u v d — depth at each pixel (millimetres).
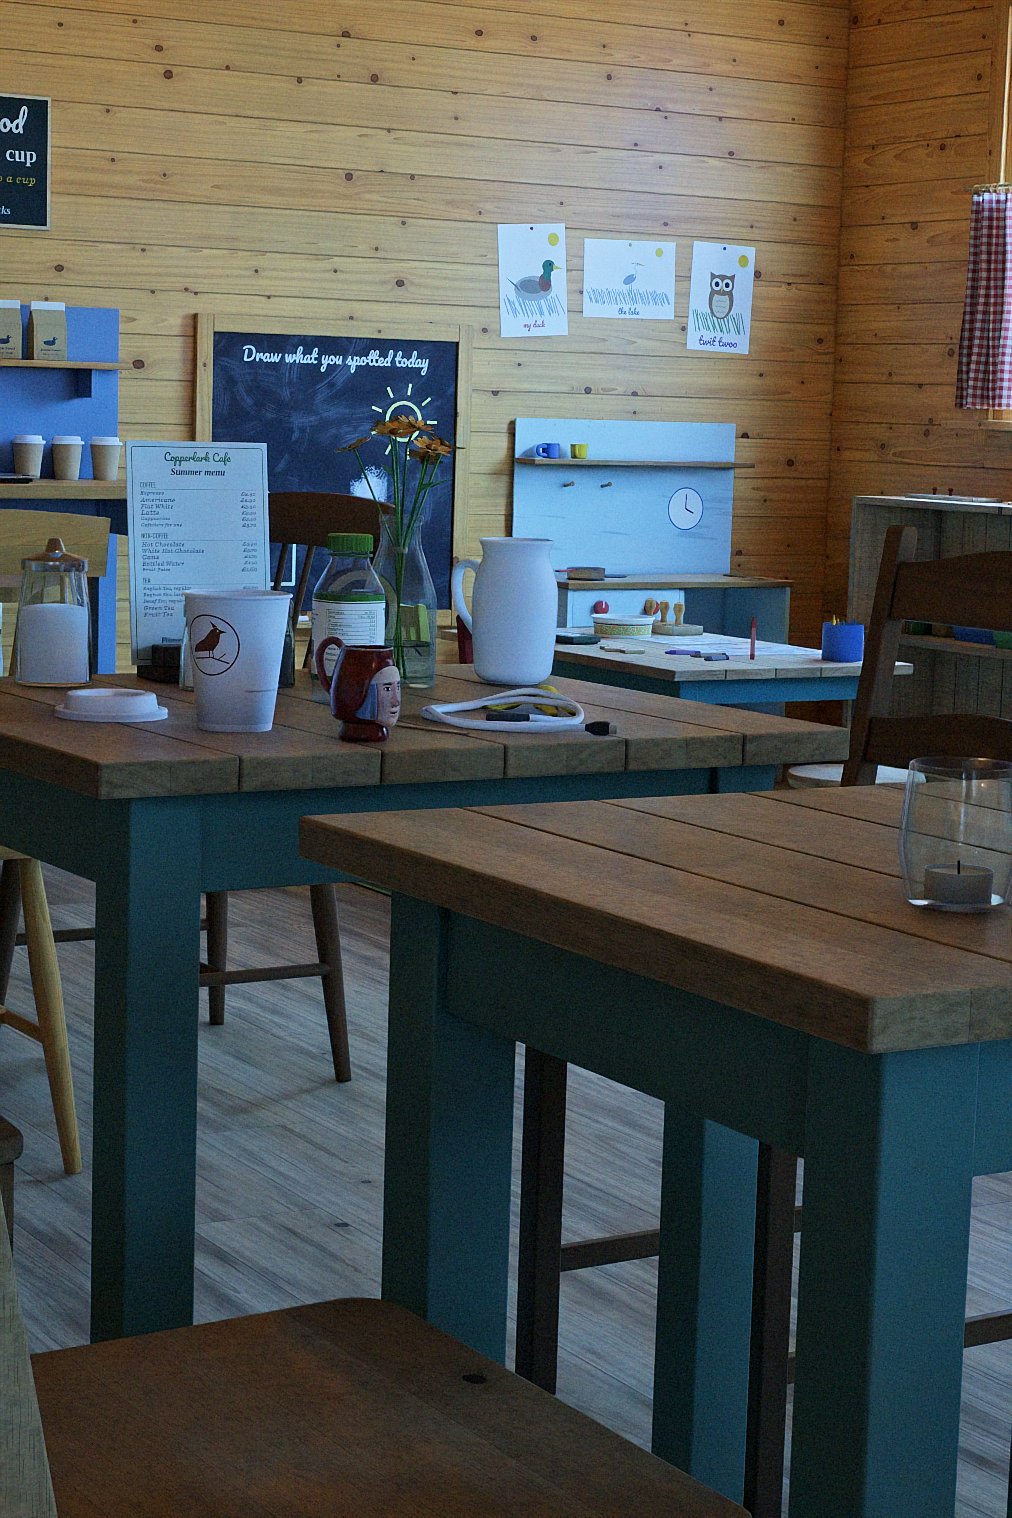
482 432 7521
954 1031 1329
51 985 3636
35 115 6768
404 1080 1795
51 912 5505
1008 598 2872
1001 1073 1418
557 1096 2860
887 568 3027
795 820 1858
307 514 4360
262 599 2225
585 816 1846
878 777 5567
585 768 2269
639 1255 2952
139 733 2221
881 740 3008
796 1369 1439
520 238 7503
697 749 2326
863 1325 1389
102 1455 1496
